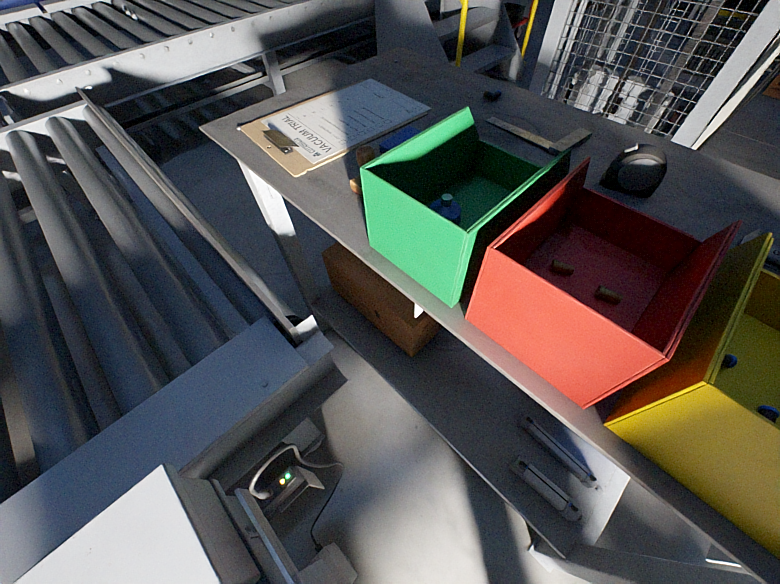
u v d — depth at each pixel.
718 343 0.217
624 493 0.970
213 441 0.520
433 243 0.330
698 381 0.205
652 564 0.493
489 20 2.366
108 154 1.369
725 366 0.324
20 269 0.791
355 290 0.993
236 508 0.530
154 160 2.110
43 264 1.590
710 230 0.448
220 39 1.928
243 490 0.437
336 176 0.543
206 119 2.417
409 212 0.328
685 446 0.244
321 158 0.570
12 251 0.825
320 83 0.762
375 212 0.379
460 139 0.451
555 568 0.827
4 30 2.129
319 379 0.787
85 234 0.893
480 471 0.823
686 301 0.256
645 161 0.452
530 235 0.358
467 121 0.437
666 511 0.940
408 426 1.102
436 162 0.441
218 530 0.381
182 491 0.349
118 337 0.660
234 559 0.366
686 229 0.451
